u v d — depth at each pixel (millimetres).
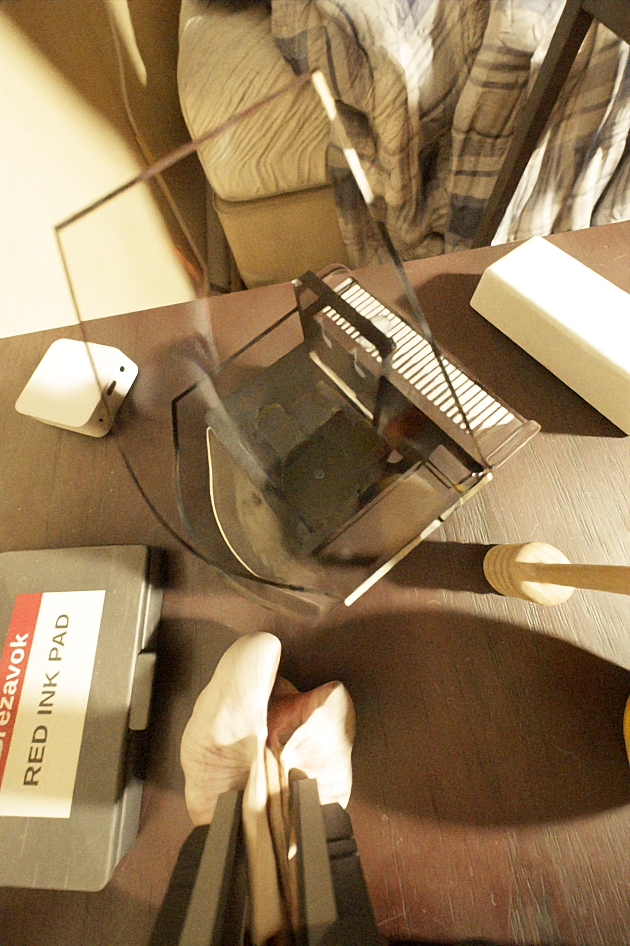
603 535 130
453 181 622
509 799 107
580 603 123
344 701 102
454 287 180
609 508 133
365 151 616
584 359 137
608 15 294
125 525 156
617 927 95
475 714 116
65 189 449
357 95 517
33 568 136
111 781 107
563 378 151
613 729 110
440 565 133
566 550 130
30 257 375
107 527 157
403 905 102
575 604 123
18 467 174
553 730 112
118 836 105
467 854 104
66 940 109
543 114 393
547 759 109
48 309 390
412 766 113
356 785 113
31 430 182
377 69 492
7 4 397
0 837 106
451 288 180
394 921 101
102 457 170
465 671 120
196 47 583
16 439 181
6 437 182
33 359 200
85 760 110
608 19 295
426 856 105
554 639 120
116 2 686
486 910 99
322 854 64
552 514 135
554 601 103
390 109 523
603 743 109
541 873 101
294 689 121
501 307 156
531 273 147
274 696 118
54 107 452
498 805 107
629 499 133
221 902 57
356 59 485
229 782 87
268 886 61
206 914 55
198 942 51
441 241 811
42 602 130
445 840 106
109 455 170
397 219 742
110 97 604
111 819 104
